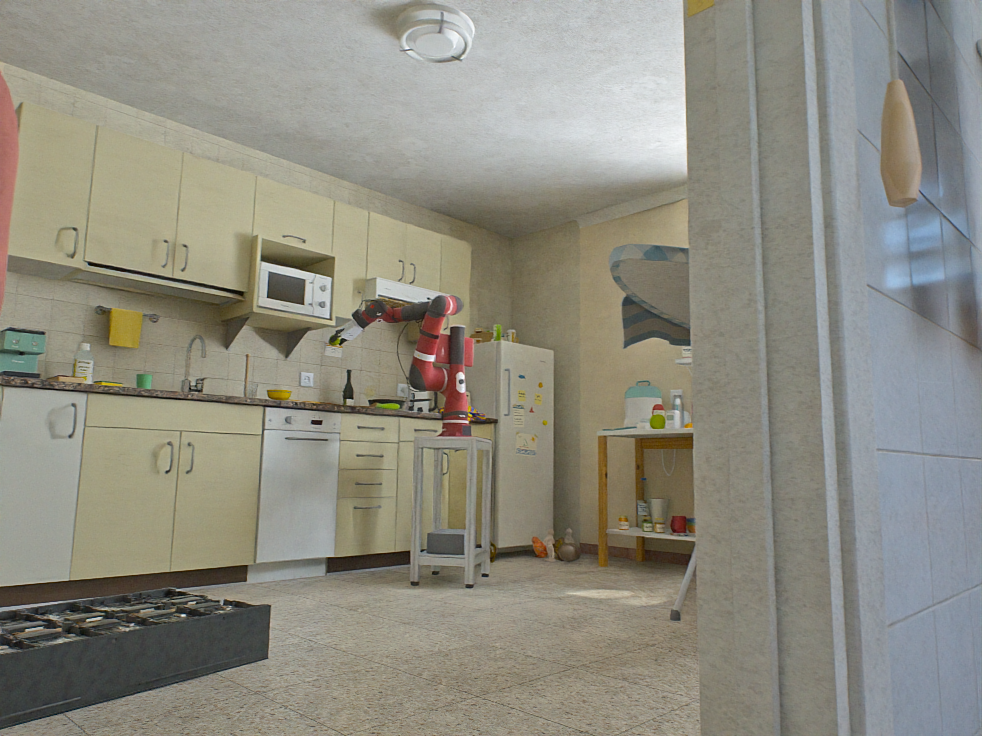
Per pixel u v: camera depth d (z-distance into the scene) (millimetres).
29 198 3149
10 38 3219
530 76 3461
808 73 585
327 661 2146
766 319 579
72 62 3405
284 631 2523
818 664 522
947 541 772
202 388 3818
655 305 1233
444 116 3869
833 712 511
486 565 3851
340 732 1576
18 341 3011
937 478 766
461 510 4455
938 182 892
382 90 3612
